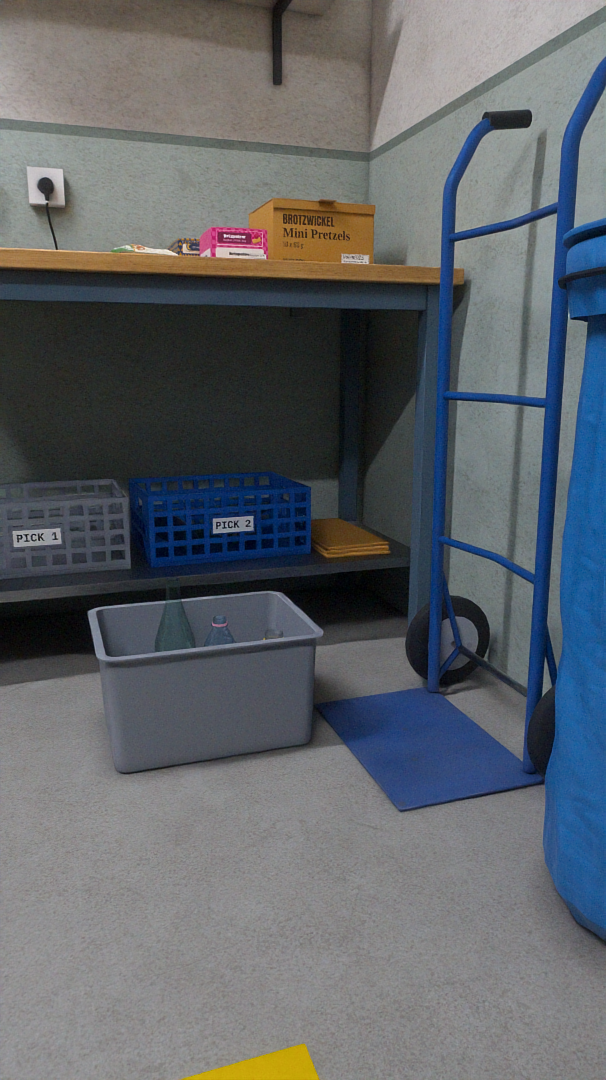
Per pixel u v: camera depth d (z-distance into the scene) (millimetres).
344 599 2325
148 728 1328
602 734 870
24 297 1482
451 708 1576
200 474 2240
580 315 845
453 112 1760
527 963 919
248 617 1631
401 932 969
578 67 1360
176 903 1020
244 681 1364
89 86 1937
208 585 2321
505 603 1701
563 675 936
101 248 2026
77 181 1974
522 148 1528
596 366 855
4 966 914
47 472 2103
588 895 916
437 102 1824
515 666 1682
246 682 1366
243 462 2274
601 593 842
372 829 1182
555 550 1520
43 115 1919
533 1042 813
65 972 905
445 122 1796
